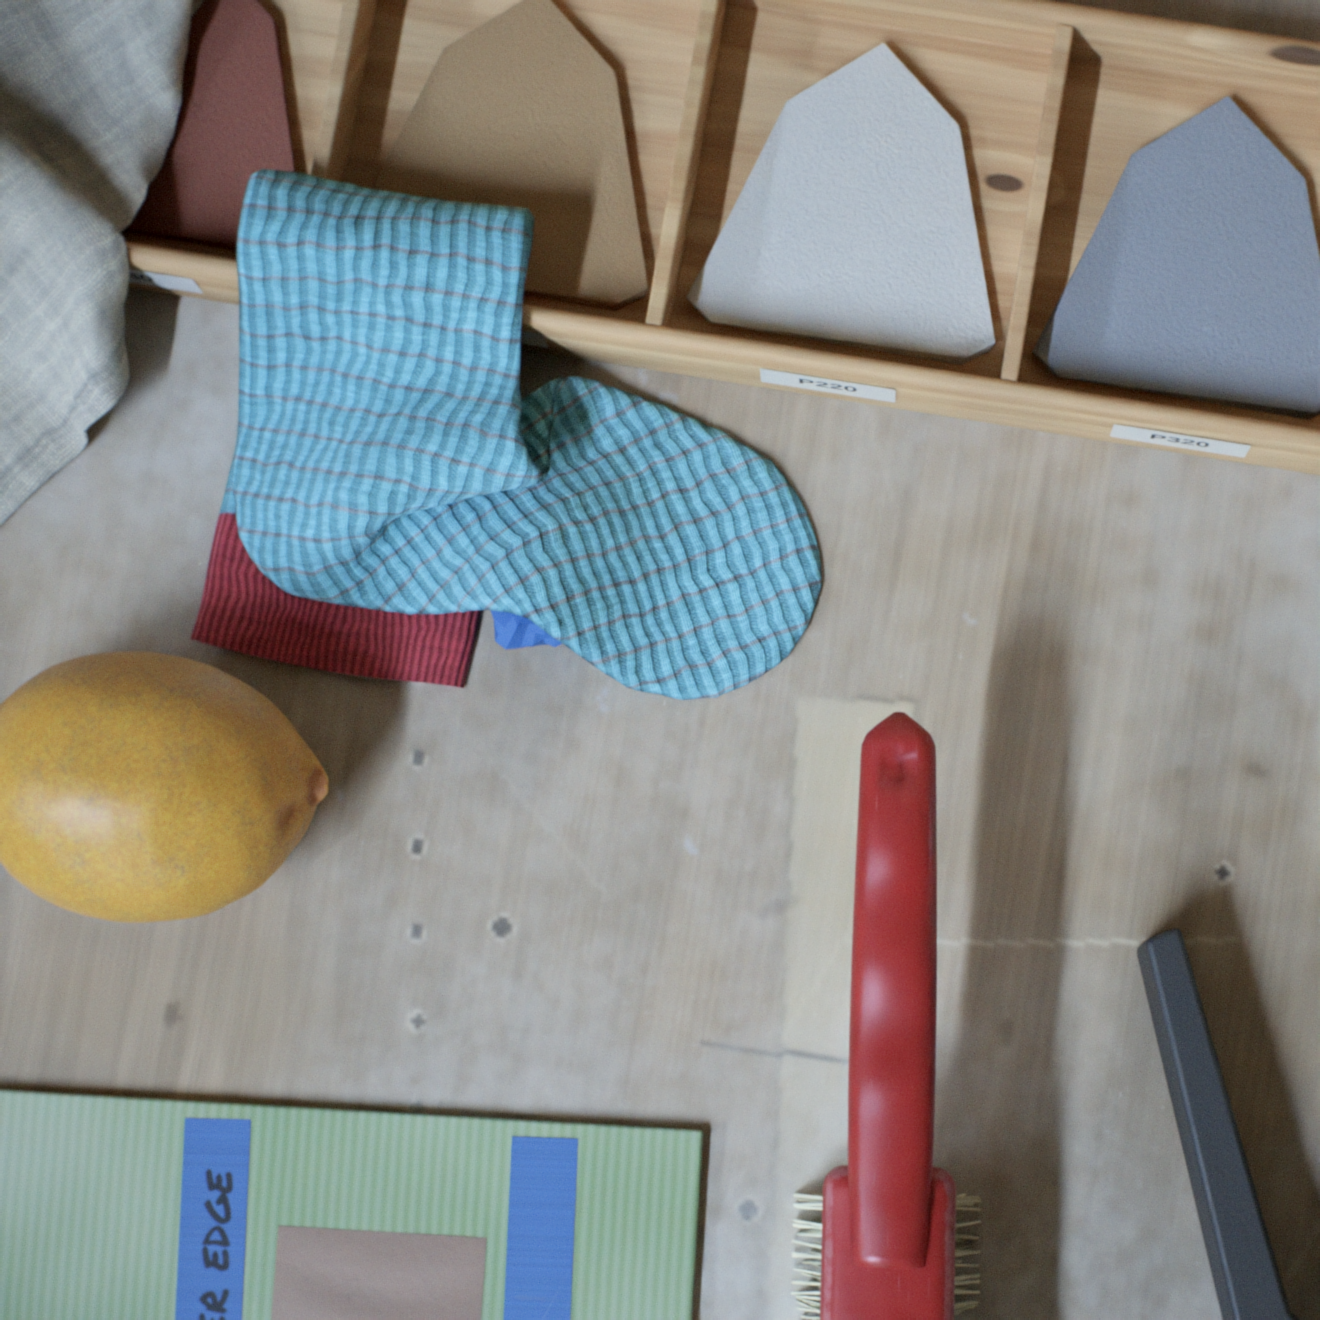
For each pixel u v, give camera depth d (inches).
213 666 32.17
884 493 32.34
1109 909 31.76
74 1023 31.71
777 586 32.04
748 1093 31.55
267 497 31.82
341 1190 31.27
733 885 31.83
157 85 32.17
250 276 31.05
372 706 32.10
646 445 32.24
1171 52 32.15
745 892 31.82
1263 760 31.94
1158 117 32.59
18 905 31.87
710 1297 31.29
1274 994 31.63
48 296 31.69
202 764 29.40
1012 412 31.76
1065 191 32.50
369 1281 31.12
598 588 31.47
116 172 31.96
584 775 31.99
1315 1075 31.52
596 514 31.62
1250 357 32.06
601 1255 31.16
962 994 31.66
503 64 32.54
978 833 31.87
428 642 32.00
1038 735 32.00
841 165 32.36
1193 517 32.28
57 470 32.36
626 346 31.66
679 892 31.82
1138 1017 31.62
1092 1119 31.49
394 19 32.81
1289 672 32.06
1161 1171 31.41
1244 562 32.21
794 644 32.05
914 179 32.34
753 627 32.00
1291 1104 31.49
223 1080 31.62
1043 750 31.98
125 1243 31.22
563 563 31.25
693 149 31.77
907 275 32.20
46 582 32.30
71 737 29.30
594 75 32.51
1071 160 32.54
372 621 32.04
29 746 29.41
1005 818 31.89
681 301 32.38
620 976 31.72
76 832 29.27
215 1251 31.19
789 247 32.25
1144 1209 31.37
